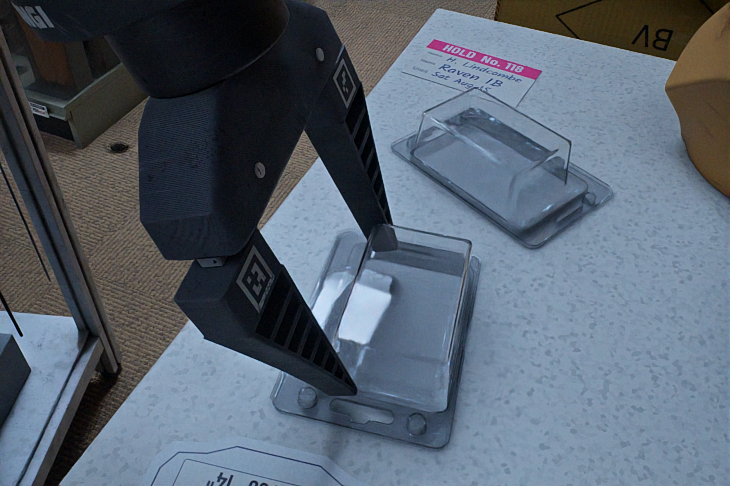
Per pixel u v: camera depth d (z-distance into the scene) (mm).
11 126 913
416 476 310
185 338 360
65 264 1103
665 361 361
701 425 334
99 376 1336
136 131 1914
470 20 631
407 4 2541
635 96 547
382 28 2400
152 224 235
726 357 364
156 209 233
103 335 1246
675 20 858
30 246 1581
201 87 234
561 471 314
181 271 1542
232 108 233
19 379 1127
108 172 1782
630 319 381
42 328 1229
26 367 1146
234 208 231
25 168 966
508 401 340
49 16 204
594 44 606
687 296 395
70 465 1202
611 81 562
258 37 234
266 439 320
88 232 1621
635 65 583
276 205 1713
